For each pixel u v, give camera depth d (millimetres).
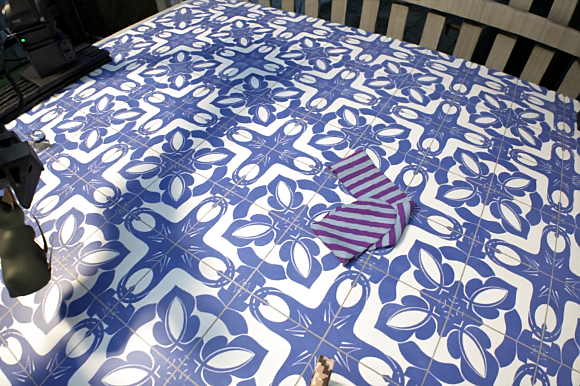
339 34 884
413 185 524
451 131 614
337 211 486
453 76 748
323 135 605
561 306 389
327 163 557
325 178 534
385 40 864
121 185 525
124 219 481
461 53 1144
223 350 364
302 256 441
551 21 891
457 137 603
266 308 396
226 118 638
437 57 807
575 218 480
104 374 342
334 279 420
